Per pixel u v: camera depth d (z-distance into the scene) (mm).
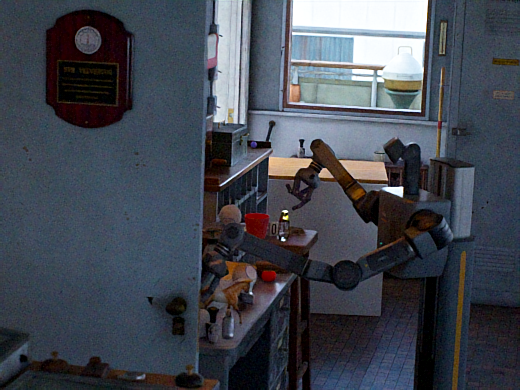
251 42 8598
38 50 4384
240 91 8526
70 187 4446
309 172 5944
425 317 5257
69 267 4498
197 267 4403
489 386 6602
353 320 7643
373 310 7737
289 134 8646
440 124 8149
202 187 4370
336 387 6504
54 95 4381
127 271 4457
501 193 7938
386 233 5104
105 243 4455
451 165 5048
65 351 4556
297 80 10917
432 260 5020
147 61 4313
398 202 5013
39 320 4556
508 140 7874
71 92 4366
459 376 5188
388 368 6819
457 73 7867
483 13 7774
